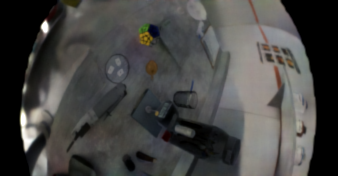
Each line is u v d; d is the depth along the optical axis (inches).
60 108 7.16
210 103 25.46
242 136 18.24
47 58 12.28
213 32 27.89
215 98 25.17
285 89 8.55
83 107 9.72
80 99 9.30
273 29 18.36
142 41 12.30
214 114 24.82
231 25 46.14
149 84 15.76
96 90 10.70
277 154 10.02
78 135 8.89
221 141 11.95
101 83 11.02
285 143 7.22
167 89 18.17
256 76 21.40
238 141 10.88
